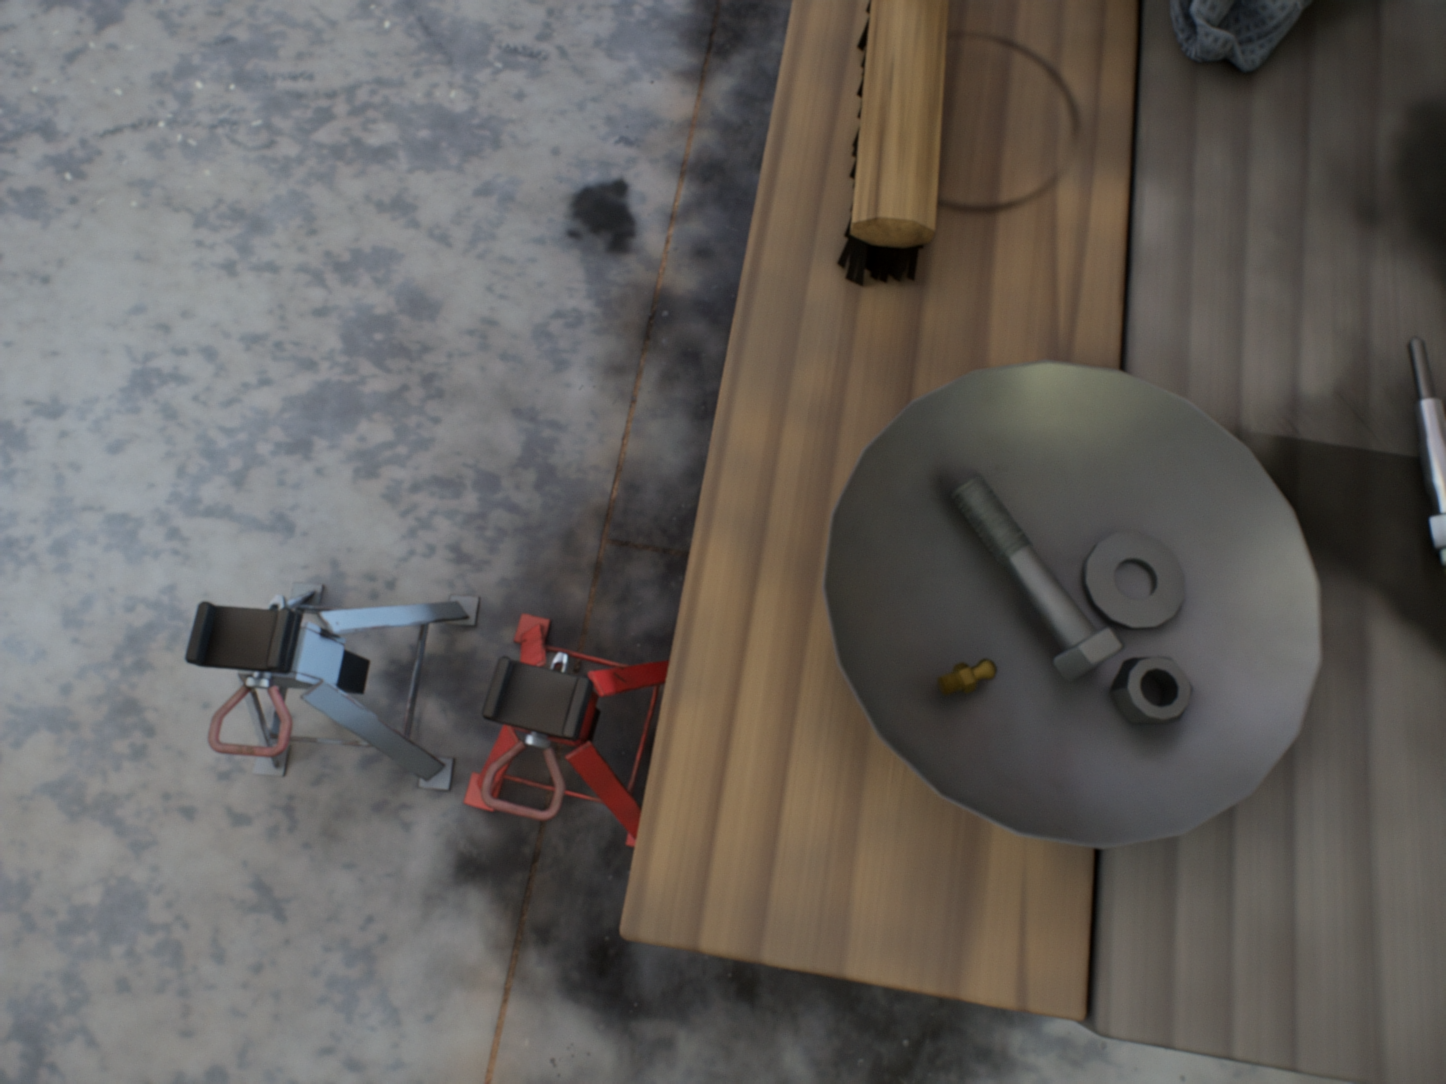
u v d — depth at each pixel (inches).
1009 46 14.49
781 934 10.83
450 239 54.22
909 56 12.58
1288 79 14.37
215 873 44.28
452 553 48.83
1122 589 11.60
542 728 33.71
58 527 49.10
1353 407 12.80
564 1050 42.22
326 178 55.35
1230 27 14.16
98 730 46.13
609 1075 41.95
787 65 14.36
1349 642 11.87
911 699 11.09
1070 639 10.78
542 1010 42.69
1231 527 11.51
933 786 10.17
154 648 47.31
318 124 56.44
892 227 11.94
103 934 43.48
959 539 11.77
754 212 13.66
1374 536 12.22
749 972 43.19
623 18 58.86
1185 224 13.62
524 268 53.70
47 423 50.78
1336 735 11.54
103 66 57.56
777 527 12.24
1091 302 13.21
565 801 45.31
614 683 38.74
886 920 10.88
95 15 58.67
